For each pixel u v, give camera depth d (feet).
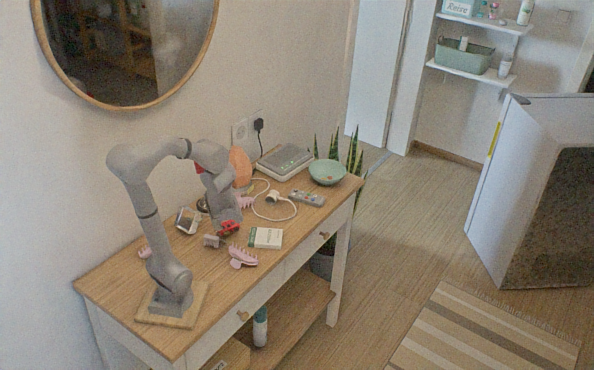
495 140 7.964
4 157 3.494
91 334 4.918
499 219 7.911
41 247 4.038
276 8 5.434
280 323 6.434
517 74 9.555
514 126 7.423
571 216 7.196
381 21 10.061
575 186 6.867
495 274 8.074
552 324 7.533
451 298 7.854
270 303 6.697
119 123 4.228
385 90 10.726
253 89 5.638
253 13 5.145
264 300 4.968
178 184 5.168
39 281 4.149
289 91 6.289
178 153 3.488
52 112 3.672
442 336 7.250
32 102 3.515
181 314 4.038
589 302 7.925
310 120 7.039
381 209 9.658
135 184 3.218
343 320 7.430
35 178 3.759
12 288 3.954
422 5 9.481
